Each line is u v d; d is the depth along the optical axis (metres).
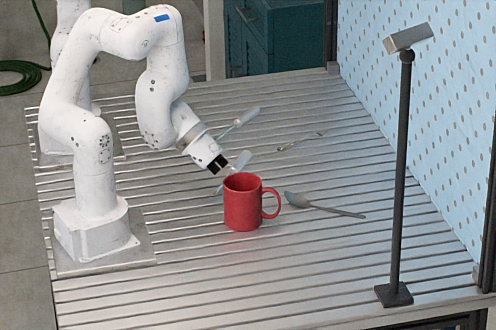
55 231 2.308
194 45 5.187
